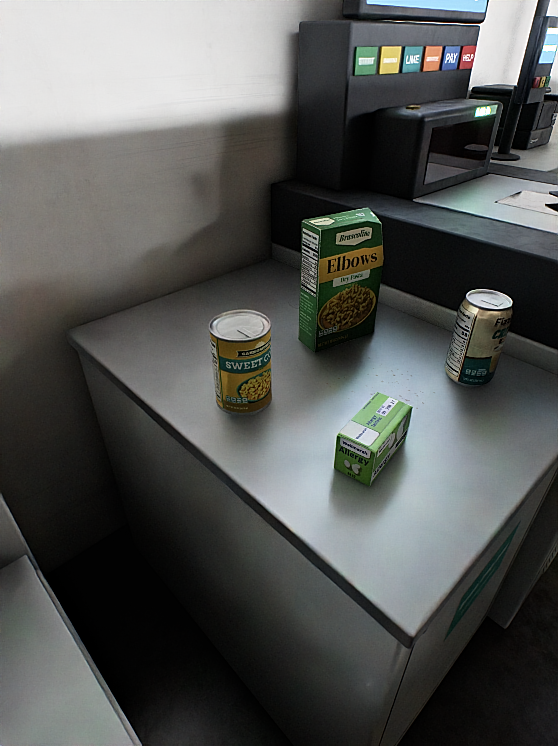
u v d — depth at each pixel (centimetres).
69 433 88.4
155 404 61.2
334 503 48.2
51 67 62.3
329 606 48.4
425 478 51.0
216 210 90.1
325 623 50.8
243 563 61.9
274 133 91.9
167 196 81.8
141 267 84.1
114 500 103.9
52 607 43.9
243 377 56.1
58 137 66.3
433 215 76.8
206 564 74.4
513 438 56.2
